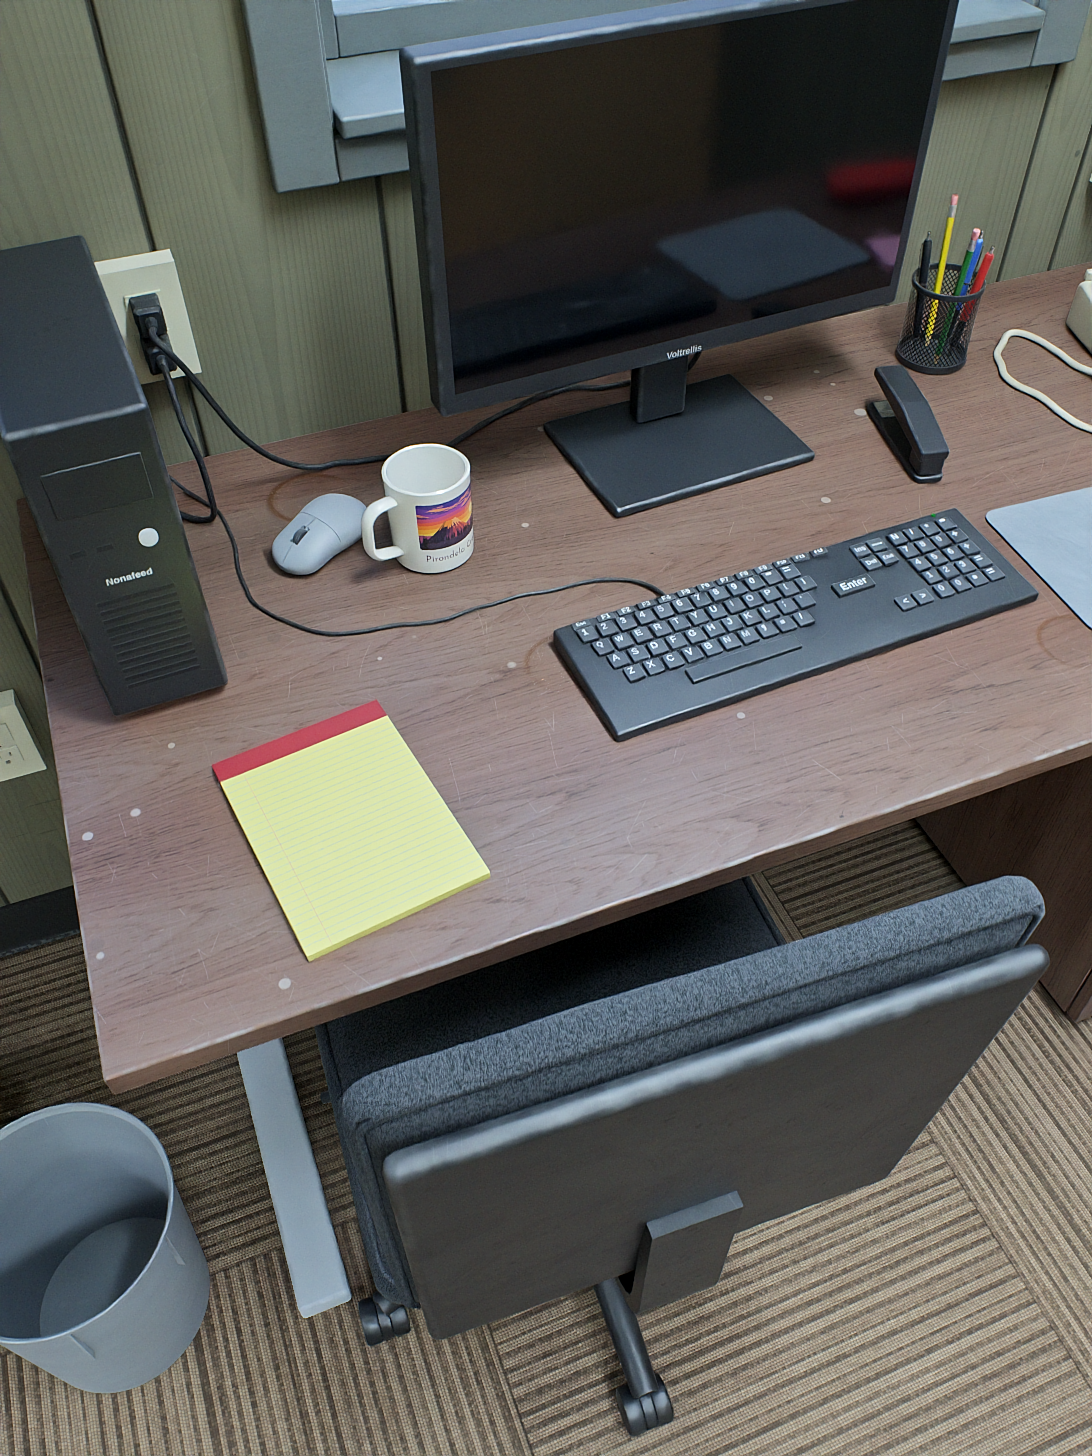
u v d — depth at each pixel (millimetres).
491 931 874
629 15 975
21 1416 1308
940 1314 1372
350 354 1273
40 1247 1372
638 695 1019
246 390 1256
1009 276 1547
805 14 1019
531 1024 640
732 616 1075
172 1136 1525
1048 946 1593
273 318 1213
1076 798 1453
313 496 1237
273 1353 1350
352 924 870
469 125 961
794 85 1061
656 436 1285
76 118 1022
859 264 1231
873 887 1779
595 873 909
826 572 1120
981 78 1329
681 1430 1294
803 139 1102
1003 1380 1324
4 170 1029
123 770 983
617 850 923
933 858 1814
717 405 1326
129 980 849
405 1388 1325
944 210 1436
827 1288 1393
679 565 1156
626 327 1161
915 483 1244
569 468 1267
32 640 1370
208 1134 1527
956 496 1228
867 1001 669
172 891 901
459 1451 1282
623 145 1030
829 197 1159
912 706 1025
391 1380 1330
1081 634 1085
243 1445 1287
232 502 1231
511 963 1164
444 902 892
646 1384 1252
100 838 935
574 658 1045
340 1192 1475
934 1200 1461
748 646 1058
